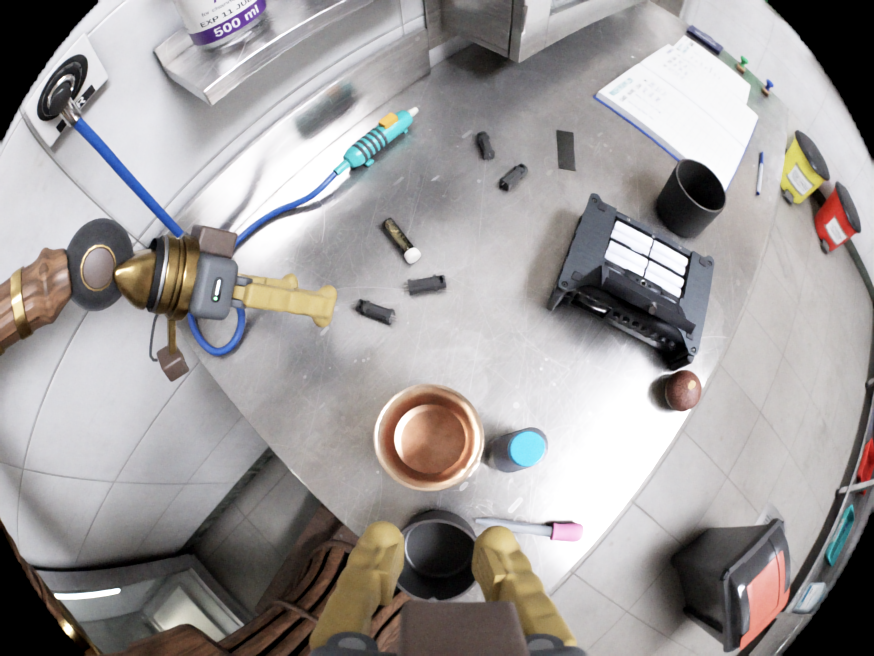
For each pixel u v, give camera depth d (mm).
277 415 462
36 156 182
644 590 1113
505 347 471
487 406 455
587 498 422
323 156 555
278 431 457
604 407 447
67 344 370
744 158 540
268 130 454
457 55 608
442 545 410
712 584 806
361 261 506
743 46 1177
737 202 514
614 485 423
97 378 457
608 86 564
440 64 601
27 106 106
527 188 524
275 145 478
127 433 589
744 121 553
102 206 320
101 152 218
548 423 447
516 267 495
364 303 477
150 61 245
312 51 412
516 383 460
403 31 491
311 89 465
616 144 543
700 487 1199
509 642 82
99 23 132
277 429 458
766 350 1310
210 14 197
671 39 644
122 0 132
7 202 168
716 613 795
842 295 1343
